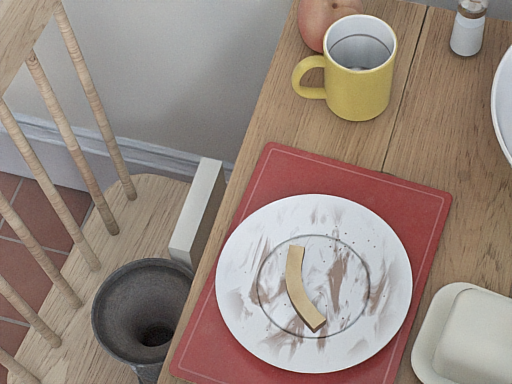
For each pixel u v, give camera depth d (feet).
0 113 3.947
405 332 3.551
